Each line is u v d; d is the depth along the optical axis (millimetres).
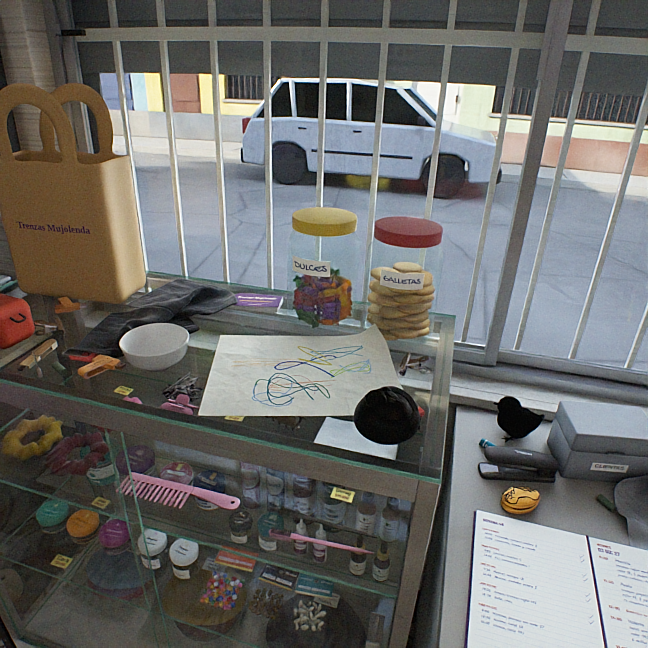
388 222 780
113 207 855
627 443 774
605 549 685
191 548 986
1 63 947
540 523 736
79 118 1060
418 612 1227
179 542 998
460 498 778
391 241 738
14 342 754
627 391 979
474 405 995
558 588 630
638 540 705
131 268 940
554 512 755
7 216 872
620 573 650
